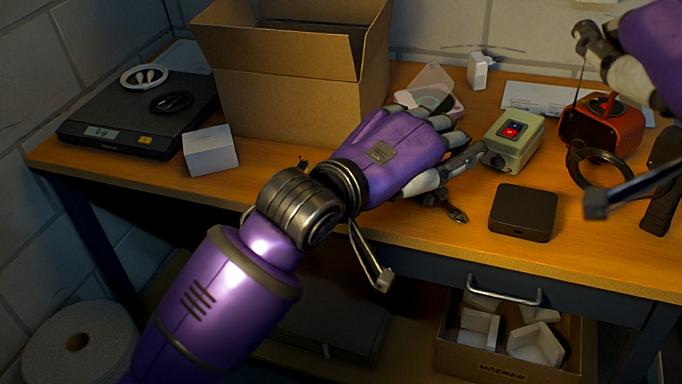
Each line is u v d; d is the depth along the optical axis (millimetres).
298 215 625
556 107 1192
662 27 489
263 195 646
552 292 917
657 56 472
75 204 1297
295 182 646
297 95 1073
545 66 1315
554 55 1289
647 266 848
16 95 1177
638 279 830
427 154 772
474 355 1307
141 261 1686
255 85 1089
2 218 1195
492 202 983
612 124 975
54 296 1375
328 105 1066
